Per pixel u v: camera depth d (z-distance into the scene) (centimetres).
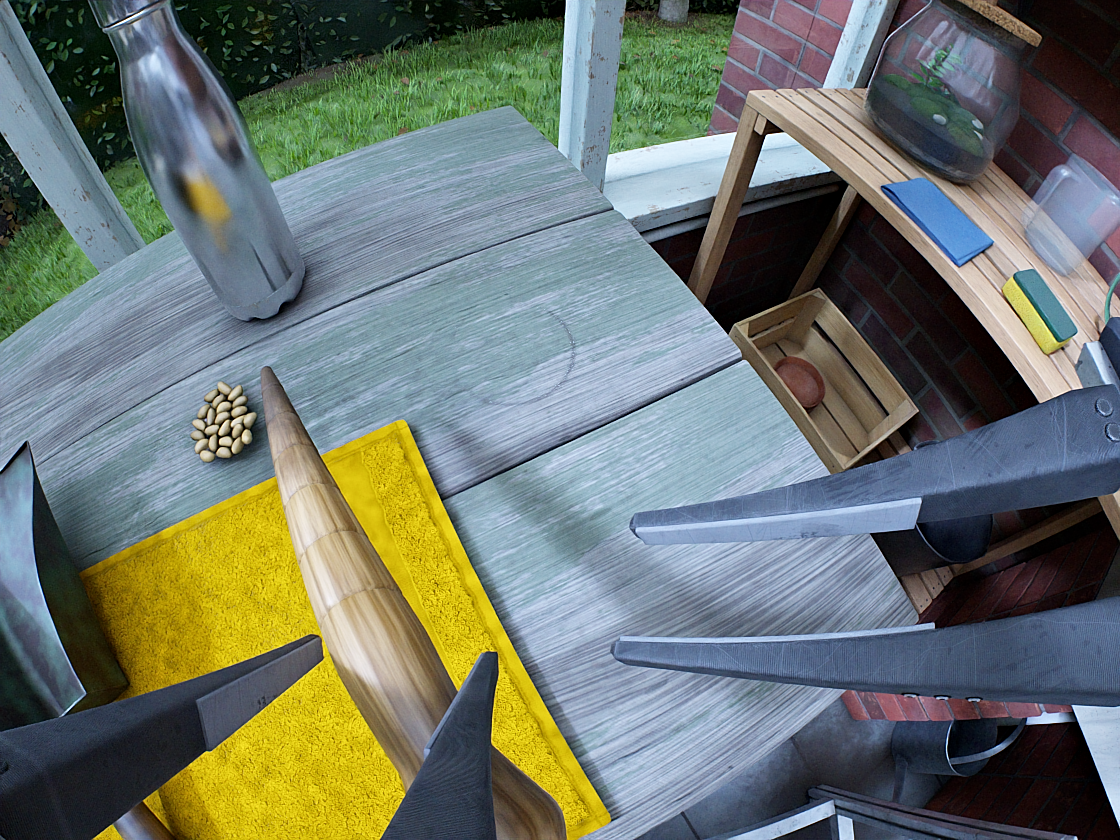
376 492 27.1
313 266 35.8
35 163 27.7
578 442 29.5
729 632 24.6
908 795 83.5
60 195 32.0
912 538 74.8
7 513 20.4
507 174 41.3
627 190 77.3
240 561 24.7
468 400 30.6
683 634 24.6
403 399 30.5
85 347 32.2
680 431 30.1
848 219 96.8
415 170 41.6
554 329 33.3
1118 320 6.4
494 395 30.8
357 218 38.4
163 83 16.7
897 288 94.1
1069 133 43.4
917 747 81.1
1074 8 31.4
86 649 17.8
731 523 9.9
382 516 26.5
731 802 87.2
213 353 31.9
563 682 23.4
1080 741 55.7
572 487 28.3
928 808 78.7
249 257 27.8
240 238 26.3
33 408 29.2
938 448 8.2
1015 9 39.6
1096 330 42.0
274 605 23.8
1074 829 39.2
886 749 90.2
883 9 58.6
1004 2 40.7
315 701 21.6
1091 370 7.1
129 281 35.7
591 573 26.1
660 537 11.0
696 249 96.6
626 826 19.8
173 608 23.0
